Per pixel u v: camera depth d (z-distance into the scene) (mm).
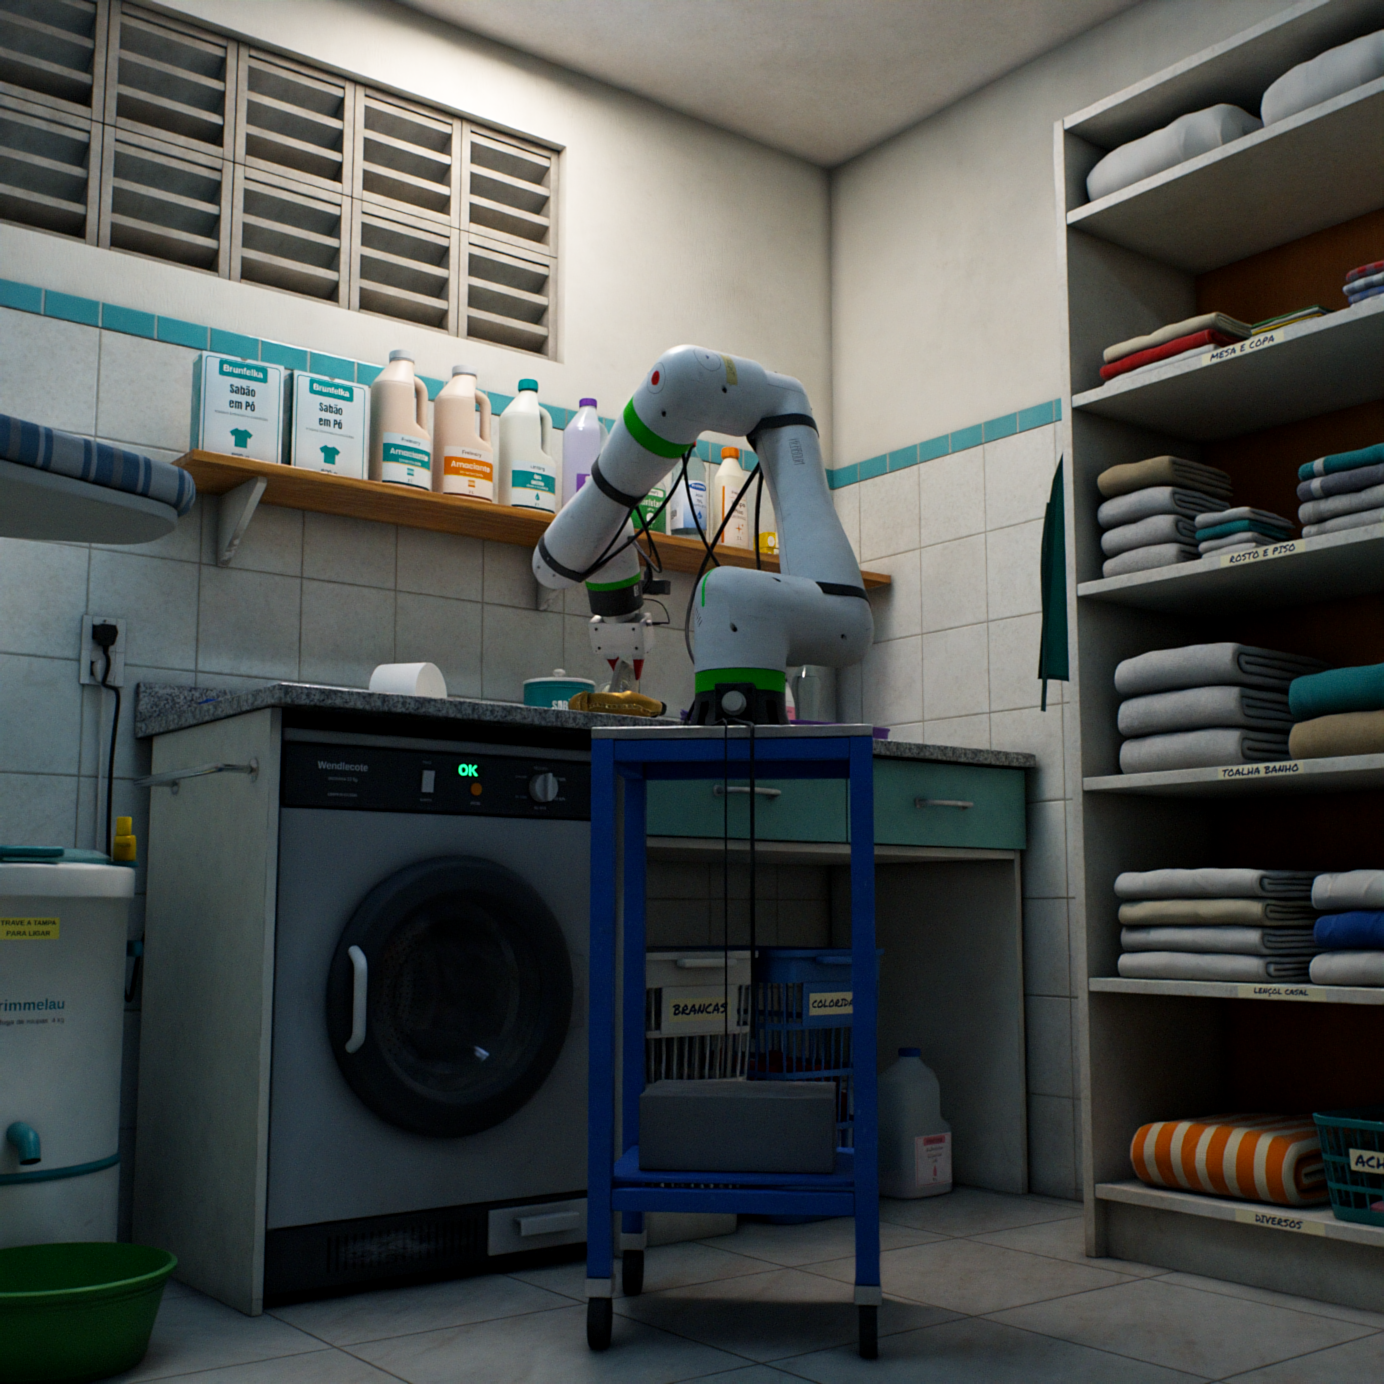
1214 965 2567
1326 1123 2383
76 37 2935
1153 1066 2820
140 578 2869
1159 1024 2841
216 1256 2390
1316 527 2491
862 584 2480
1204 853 2972
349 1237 2405
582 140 3587
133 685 2843
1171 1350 2110
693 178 3779
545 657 3384
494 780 2627
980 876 3434
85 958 2306
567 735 2762
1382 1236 2290
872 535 3828
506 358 3406
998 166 3604
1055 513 2911
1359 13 2542
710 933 3583
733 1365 2037
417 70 3339
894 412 3812
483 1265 2615
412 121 3361
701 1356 2078
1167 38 3258
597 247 3584
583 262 3556
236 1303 2318
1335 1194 2416
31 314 2796
